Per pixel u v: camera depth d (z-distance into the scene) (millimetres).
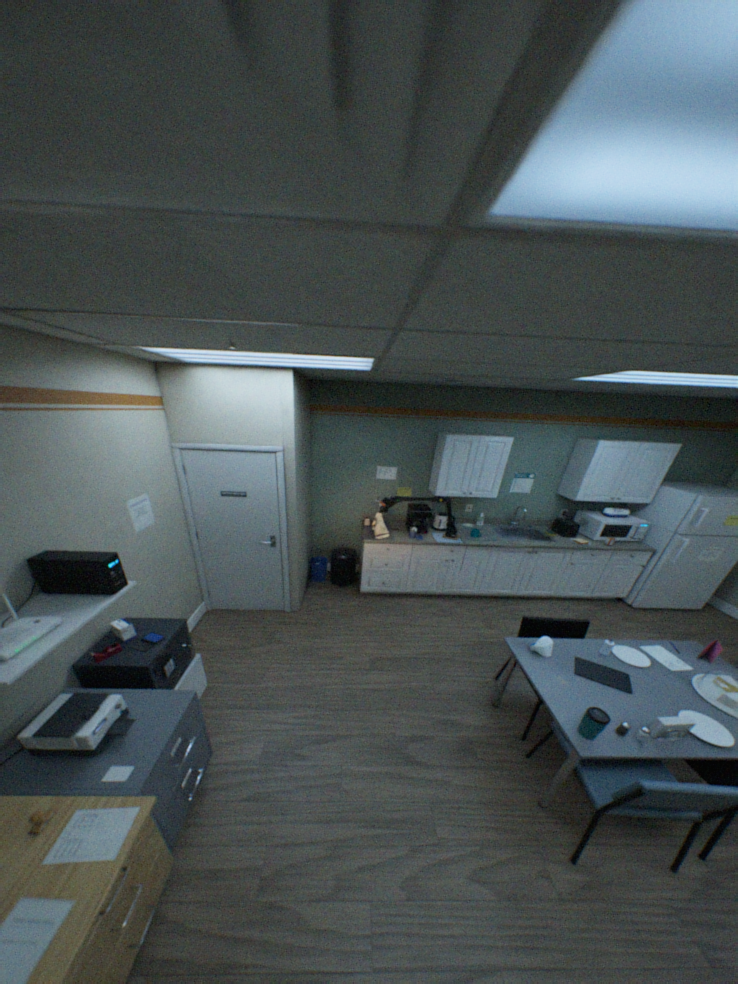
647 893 1373
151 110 290
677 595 3333
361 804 1640
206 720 2039
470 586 3387
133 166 356
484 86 254
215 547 2805
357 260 563
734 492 3014
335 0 216
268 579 2977
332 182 366
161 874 1280
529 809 1649
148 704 1503
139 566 2095
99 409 1692
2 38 234
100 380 1688
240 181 369
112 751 1296
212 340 1340
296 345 1372
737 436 3273
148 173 363
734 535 2997
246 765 1795
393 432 3206
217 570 2921
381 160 334
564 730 1438
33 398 1343
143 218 457
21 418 1300
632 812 1334
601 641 2025
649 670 1806
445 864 1435
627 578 3365
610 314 791
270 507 2631
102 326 1169
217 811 1587
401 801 1660
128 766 1244
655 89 255
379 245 509
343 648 2702
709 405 3126
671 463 3071
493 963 1181
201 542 2779
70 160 352
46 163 356
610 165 333
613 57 234
